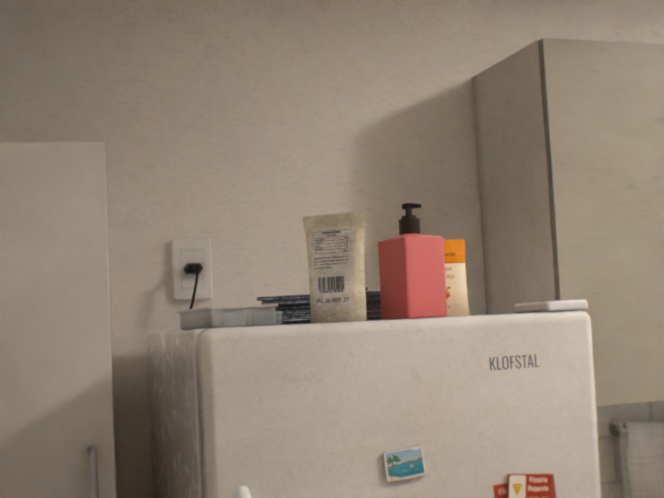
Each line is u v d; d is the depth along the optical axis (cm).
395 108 223.3
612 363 195.6
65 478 157.2
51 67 203.2
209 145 210.8
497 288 218.7
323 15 220.6
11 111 200.2
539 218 200.5
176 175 208.3
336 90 219.8
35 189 160.0
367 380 145.4
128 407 201.3
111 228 203.6
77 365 159.3
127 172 205.6
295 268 213.6
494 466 149.7
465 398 149.3
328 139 218.3
